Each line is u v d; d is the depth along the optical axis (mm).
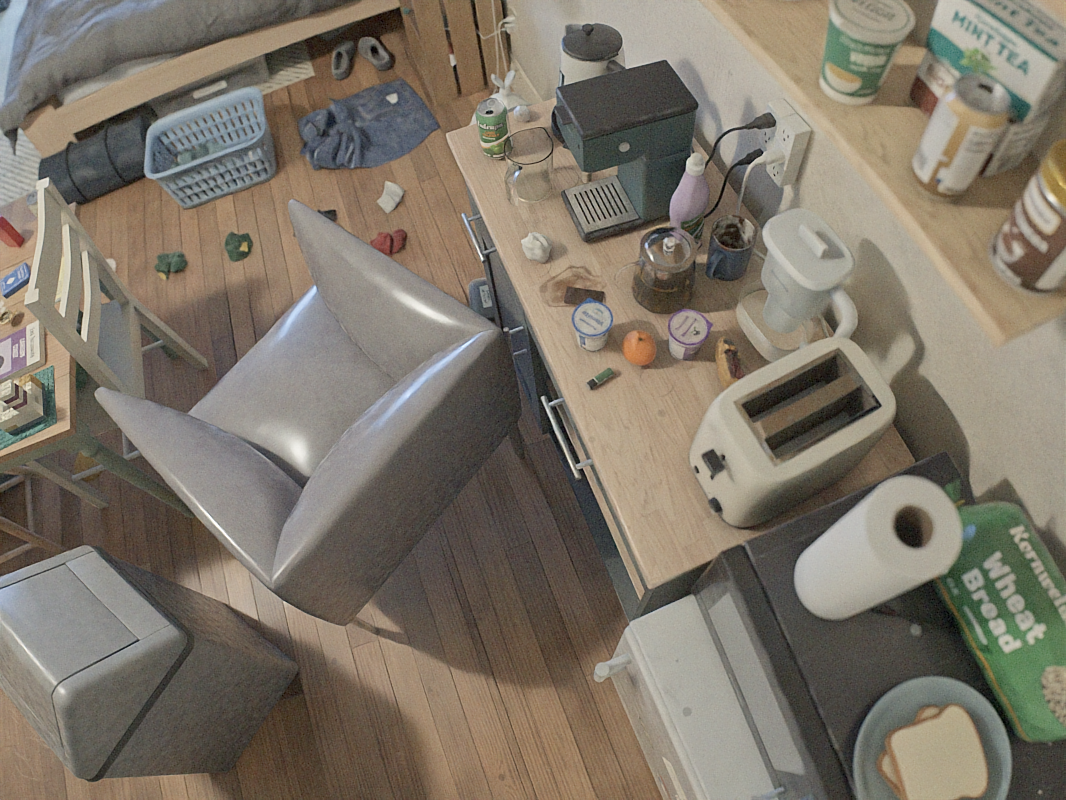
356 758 1667
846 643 708
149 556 2015
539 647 1767
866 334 1112
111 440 2243
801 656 709
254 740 1711
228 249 2573
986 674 643
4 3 4067
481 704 1709
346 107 2858
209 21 2633
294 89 3068
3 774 1691
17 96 2562
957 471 785
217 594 1933
